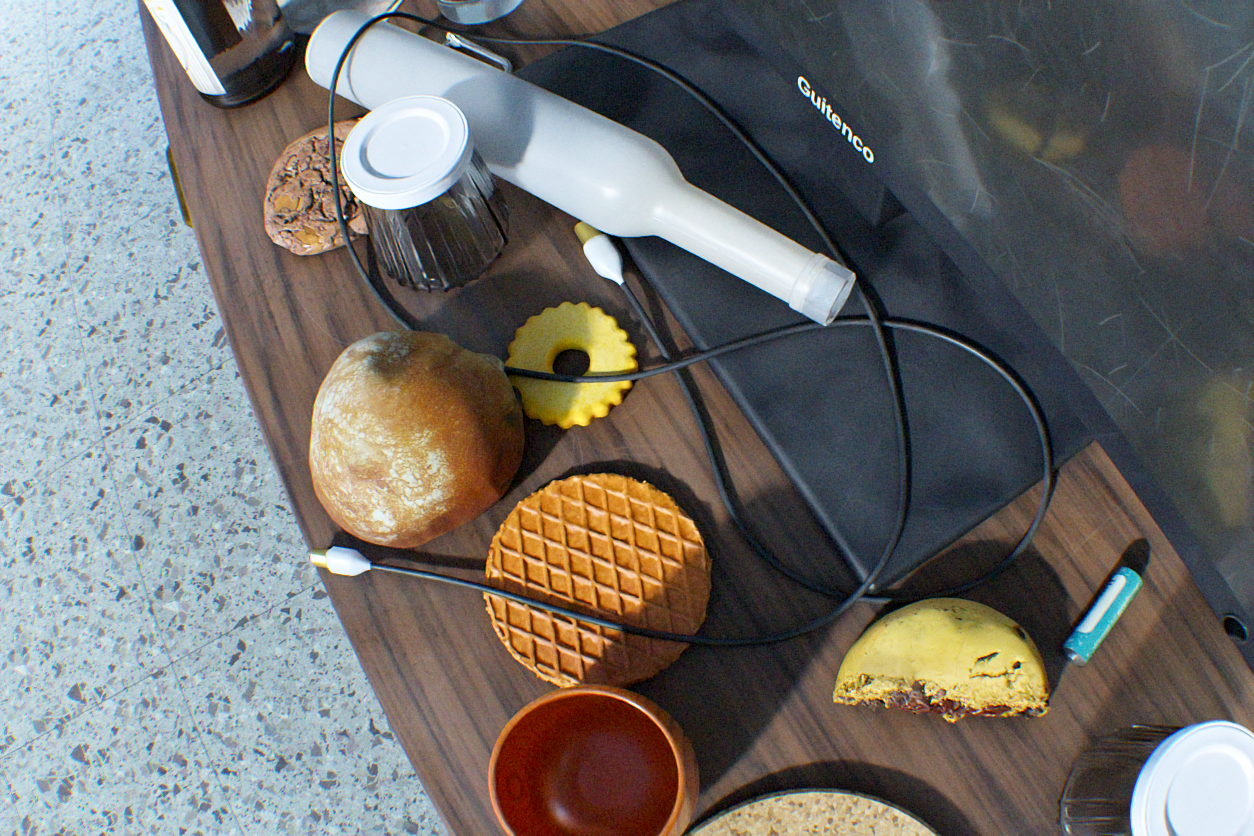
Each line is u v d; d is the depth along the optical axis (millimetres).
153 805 1018
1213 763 262
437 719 375
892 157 372
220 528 1185
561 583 392
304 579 1148
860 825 335
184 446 1243
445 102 406
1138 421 301
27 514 1213
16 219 1487
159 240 1414
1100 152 251
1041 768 346
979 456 396
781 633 377
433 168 390
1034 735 352
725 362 424
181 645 1115
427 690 381
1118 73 225
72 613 1141
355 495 372
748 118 485
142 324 1343
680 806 286
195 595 1145
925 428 403
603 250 452
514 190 489
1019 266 328
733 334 429
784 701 369
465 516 396
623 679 372
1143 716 349
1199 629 362
